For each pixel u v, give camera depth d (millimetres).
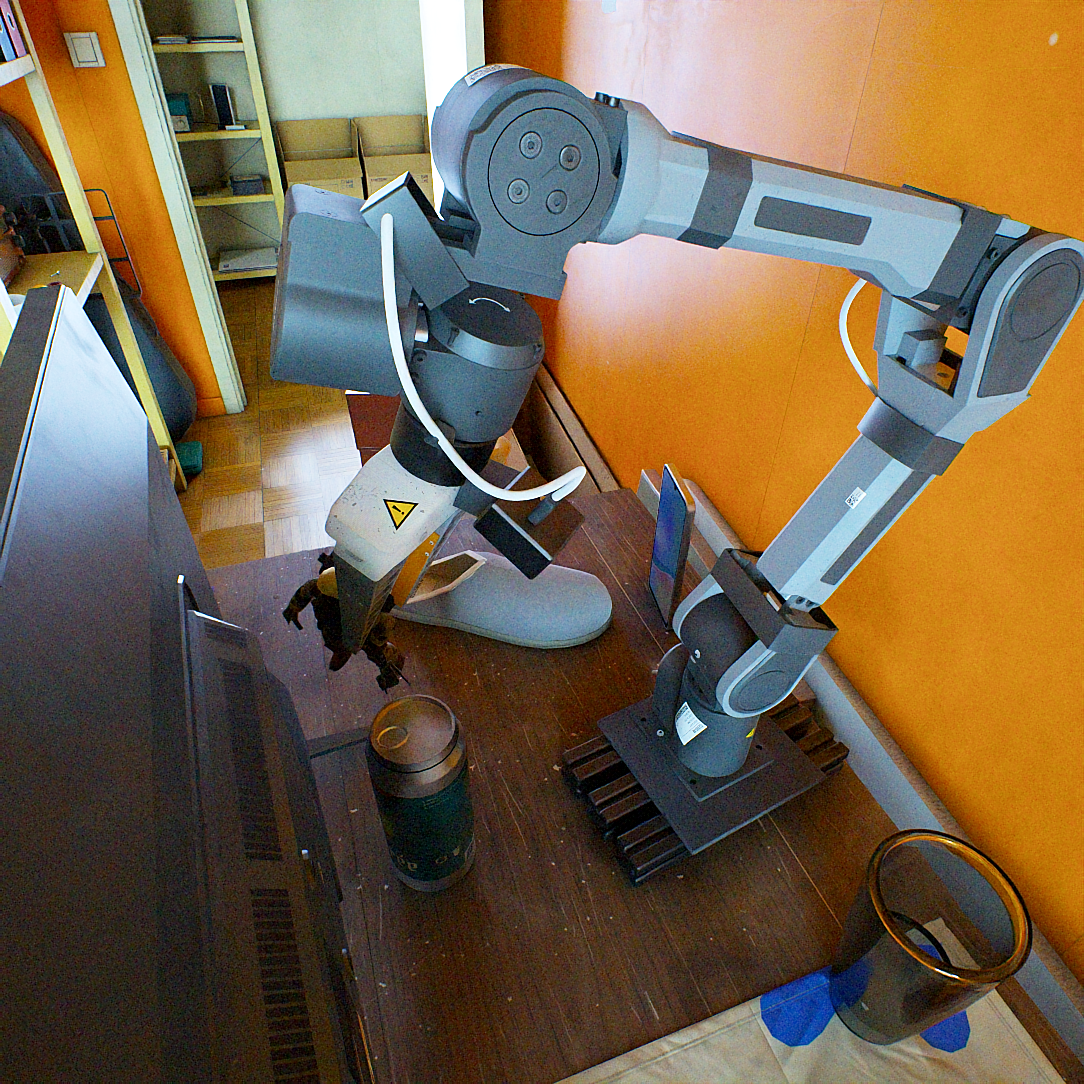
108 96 2033
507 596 732
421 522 351
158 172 2171
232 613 784
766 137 792
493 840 582
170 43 2989
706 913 537
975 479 587
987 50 513
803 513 484
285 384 2885
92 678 215
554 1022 480
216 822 269
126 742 214
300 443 2528
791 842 582
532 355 315
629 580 832
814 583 476
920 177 592
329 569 451
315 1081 219
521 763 639
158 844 203
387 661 548
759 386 889
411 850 499
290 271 265
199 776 281
